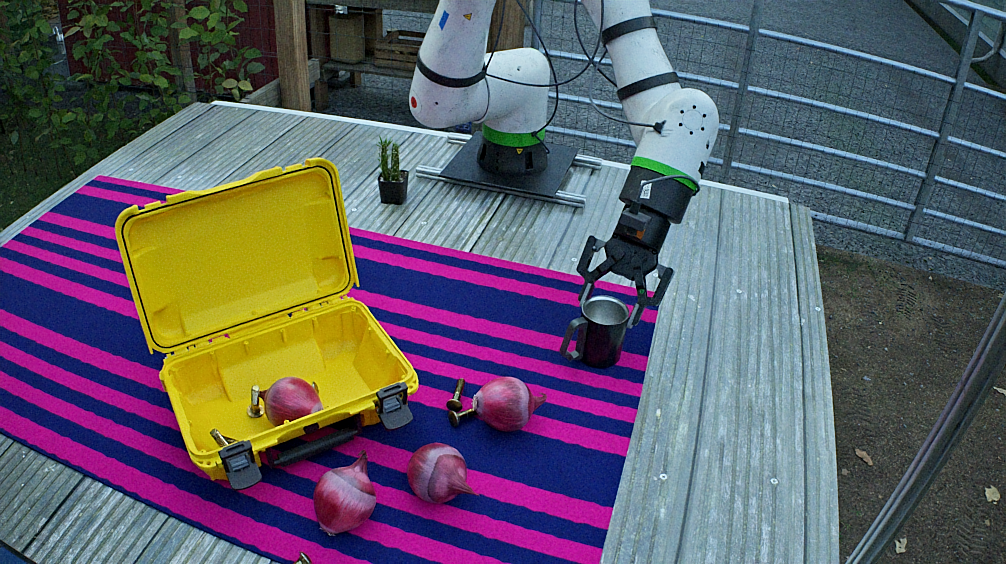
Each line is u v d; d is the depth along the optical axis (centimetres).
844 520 187.7
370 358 98.9
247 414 92.5
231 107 183.6
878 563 174.5
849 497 194.7
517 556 78.0
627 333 111.9
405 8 357.7
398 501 83.6
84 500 78.9
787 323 116.2
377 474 86.8
